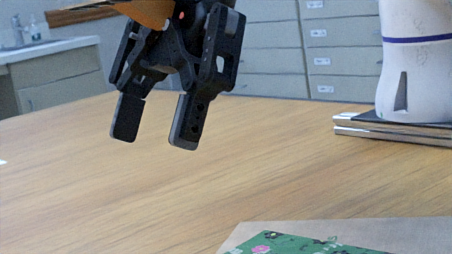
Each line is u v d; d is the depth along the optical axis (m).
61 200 1.056
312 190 0.920
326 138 1.159
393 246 0.712
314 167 1.016
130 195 1.026
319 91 2.825
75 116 1.729
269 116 1.386
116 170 1.174
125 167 1.183
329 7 2.672
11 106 3.511
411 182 0.890
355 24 2.599
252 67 3.098
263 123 1.336
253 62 3.085
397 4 1.015
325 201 0.873
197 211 0.912
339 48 2.688
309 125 1.264
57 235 0.908
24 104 3.448
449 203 0.802
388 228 0.758
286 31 2.880
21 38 3.804
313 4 2.727
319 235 0.769
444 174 0.900
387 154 1.021
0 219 1.013
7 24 3.928
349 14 2.608
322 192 0.907
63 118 1.729
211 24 0.512
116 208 0.977
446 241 0.704
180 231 0.852
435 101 1.002
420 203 0.816
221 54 0.515
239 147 1.192
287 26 2.868
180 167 1.129
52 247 0.868
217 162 1.123
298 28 2.825
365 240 0.737
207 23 0.516
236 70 0.513
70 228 0.926
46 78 3.526
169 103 1.698
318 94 2.836
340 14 2.641
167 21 0.547
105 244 0.849
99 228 0.908
